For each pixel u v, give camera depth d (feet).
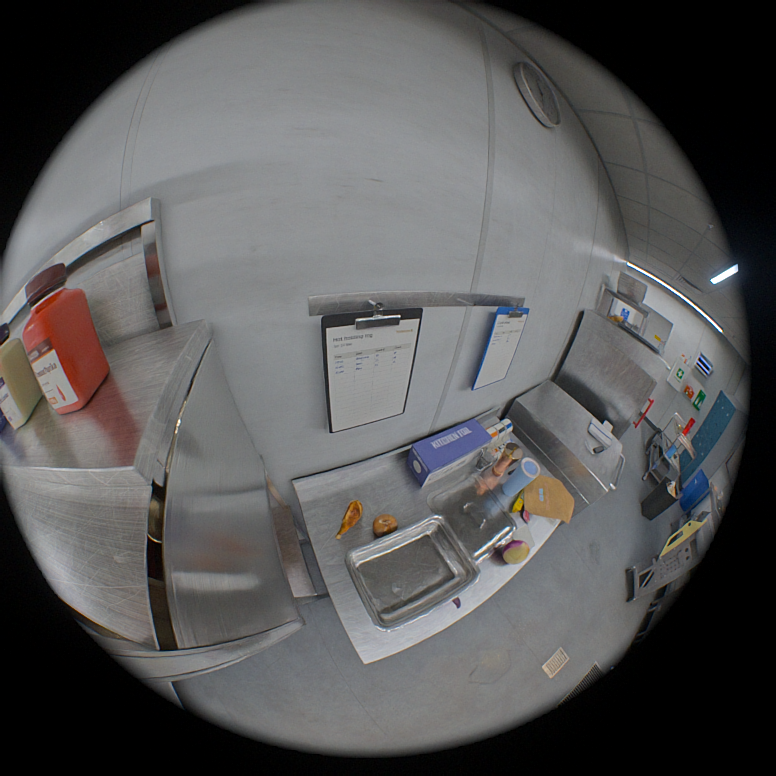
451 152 1.006
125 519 0.204
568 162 1.205
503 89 0.565
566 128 0.820
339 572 1.530
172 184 0.558
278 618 0.548
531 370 3.483
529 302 2.307
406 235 1.310
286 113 0.579
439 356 2.103
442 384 2.382
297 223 1.026
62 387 0.220
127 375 0.509
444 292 1.684
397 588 1.403
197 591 0.250
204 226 0.802
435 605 1.061
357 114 0.703
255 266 1.066
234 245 0.945
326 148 0.807
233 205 0.815
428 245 1.409
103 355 0.459
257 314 1.225
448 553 1.644
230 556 0.535
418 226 1.298
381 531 1.784
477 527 1.899
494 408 3.335
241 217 0.875
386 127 0.804
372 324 1.401
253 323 1.243
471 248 1.551
